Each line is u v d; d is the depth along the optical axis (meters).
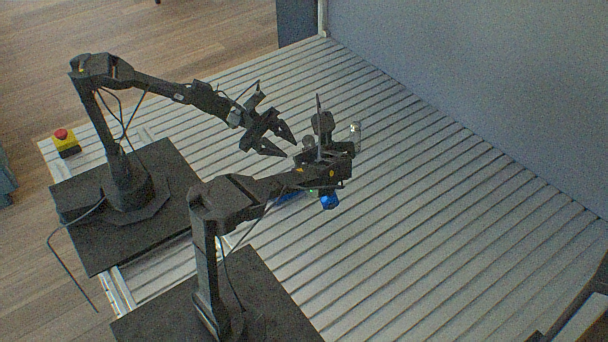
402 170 1.465
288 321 1.063
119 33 3.457
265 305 1.092
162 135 1.591
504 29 1.317
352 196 1.390
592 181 1.297
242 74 1.847
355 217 1.333
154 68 3.125
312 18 2.516
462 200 1.376
